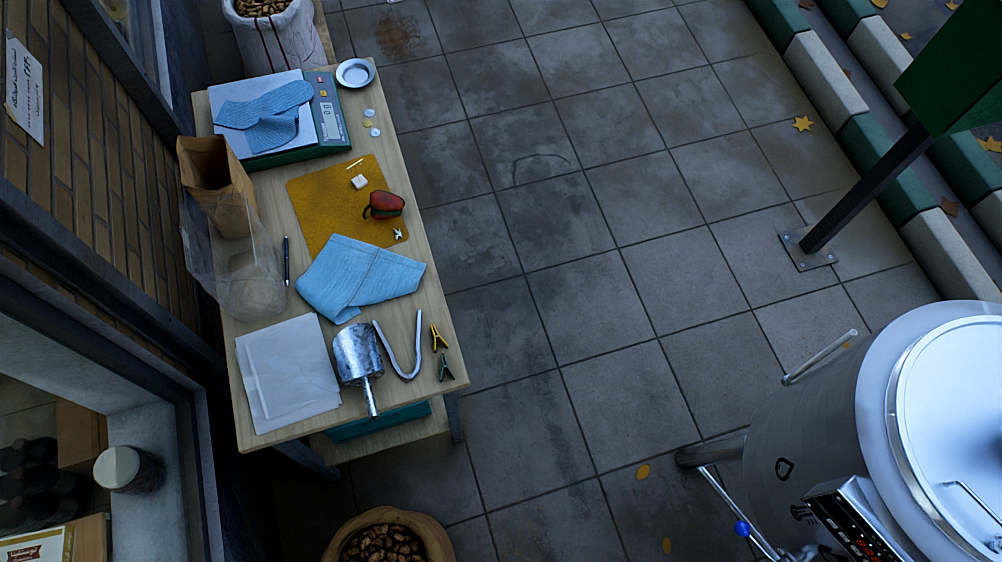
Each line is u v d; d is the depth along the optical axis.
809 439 1.350
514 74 2.876
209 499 1.570
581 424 2.187
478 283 2.408
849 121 2.676
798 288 2.453
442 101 2.790
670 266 2.473
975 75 1.520
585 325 2.350
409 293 1.509
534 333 2.328
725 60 2.964
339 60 2.871
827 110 2.781
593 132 2.748
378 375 1.393
